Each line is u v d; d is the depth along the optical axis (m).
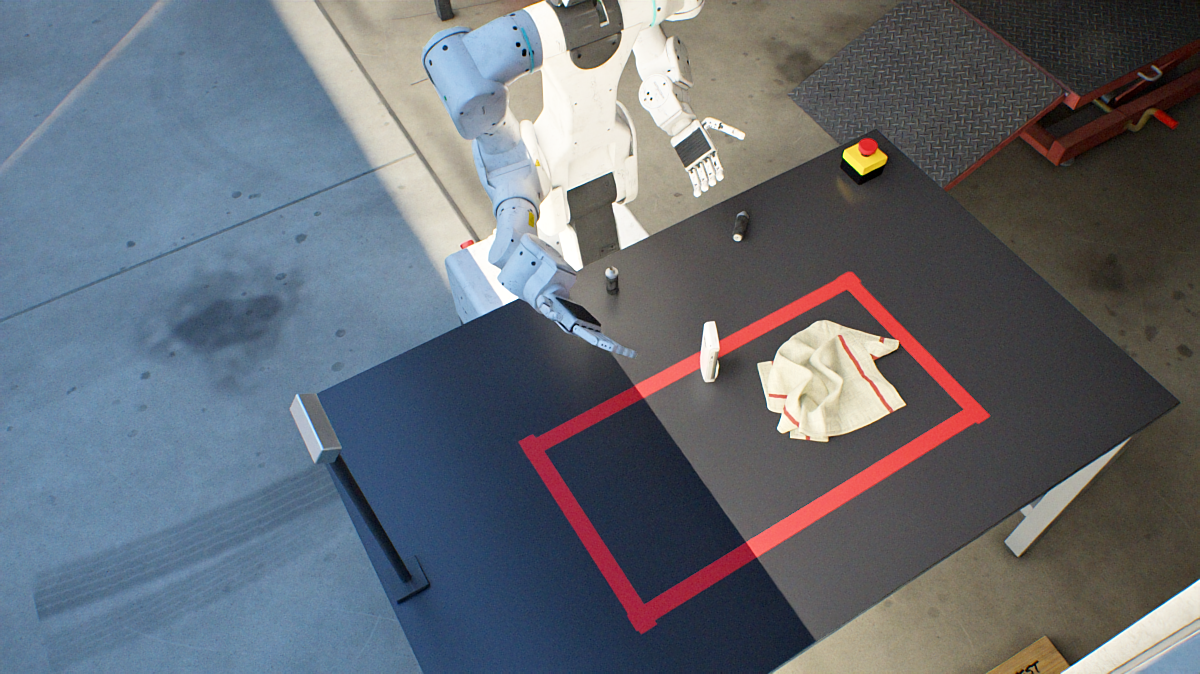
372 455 1.668
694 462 1.649
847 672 2.168
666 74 1.972
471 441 1.681
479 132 1.619
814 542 1.560
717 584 1.522
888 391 1.720
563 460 1.656
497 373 1.763
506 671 1.449
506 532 1.580
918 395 1.720
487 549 1.563
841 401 1.713
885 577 1.524
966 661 2.178
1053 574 2.293
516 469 1.647
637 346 1.793
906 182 2.027
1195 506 2.389
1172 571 2.292
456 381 1.755
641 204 3.019
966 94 2.697
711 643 1.468
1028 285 1.861
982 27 2.751
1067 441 1.660
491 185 1.774
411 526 1.589
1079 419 1.685
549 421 1.702
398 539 1.576
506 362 1.777
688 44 3.475
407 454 1.668
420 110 3.294
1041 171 3.072
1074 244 2.891
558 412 1.712
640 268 1.903
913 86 2.770
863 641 2.208
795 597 1.507
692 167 1.977
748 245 1.933
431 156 3.162
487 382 1.752
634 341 1.800
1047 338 1.787
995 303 1.837
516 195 1.703
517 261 1.547
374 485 1.635
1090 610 2.241
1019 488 1.610
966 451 1.652
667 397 1.727
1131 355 2.654
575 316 1.464
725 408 1.711
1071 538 2.345
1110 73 2.623
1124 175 3.055
